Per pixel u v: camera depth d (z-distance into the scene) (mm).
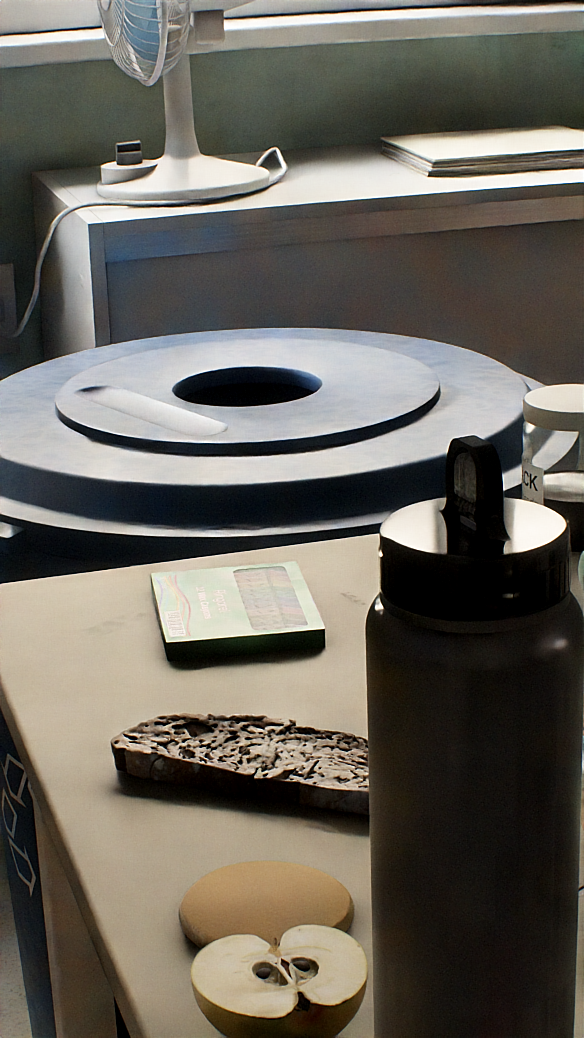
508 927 672
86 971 1417
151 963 915
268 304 2387
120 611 1327
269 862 975
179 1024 866
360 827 1033
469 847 661
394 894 683
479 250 2439
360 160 2629
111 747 1099
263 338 1958
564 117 2841
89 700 1195
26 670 1240
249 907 938
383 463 1605
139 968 911
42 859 1397
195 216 2318
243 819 1046
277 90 2715
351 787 1047
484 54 2779
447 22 2646
